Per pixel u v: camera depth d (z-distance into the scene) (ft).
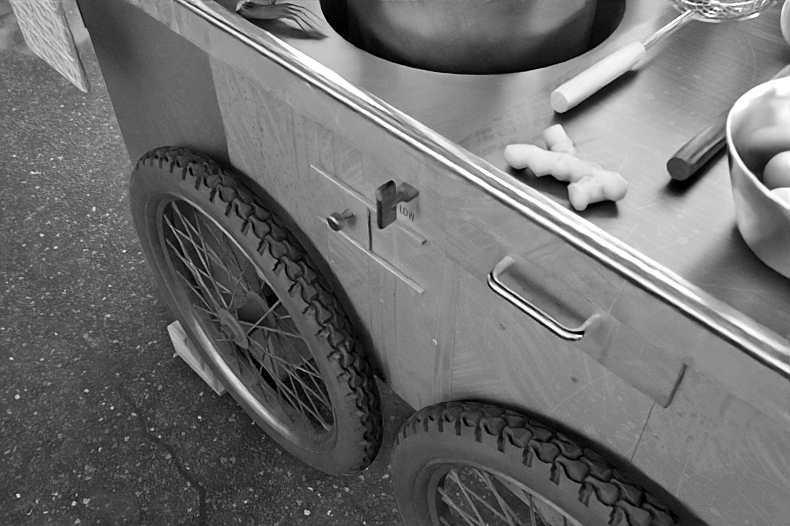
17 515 4.129
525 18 2.302
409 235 2.517
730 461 1.990
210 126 3.319
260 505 4.151
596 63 2.216
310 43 2.428
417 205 2.434
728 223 1.849
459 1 2.247
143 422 4.508
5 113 6.627
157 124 3.766
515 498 4.160
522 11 2.282
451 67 2.401
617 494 2.201
